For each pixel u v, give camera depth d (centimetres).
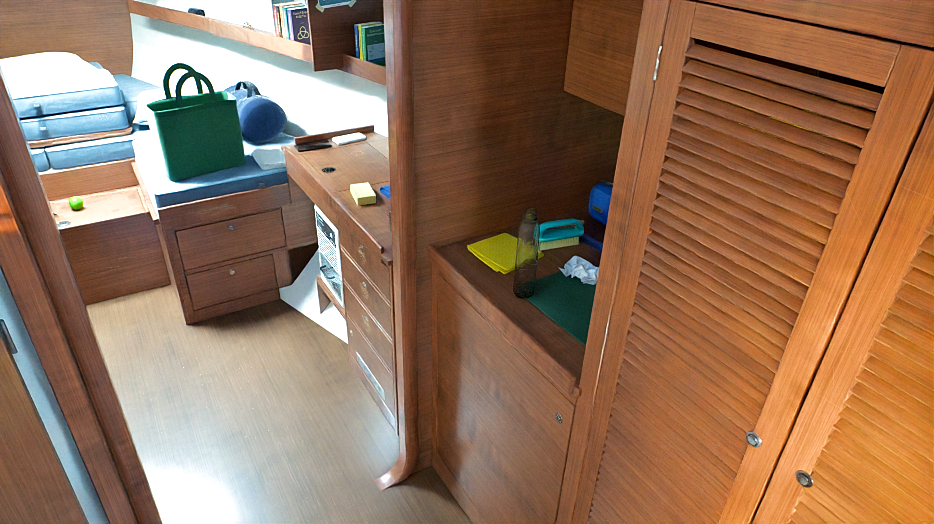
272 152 289.1
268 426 236.9
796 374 84.8
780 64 111.2
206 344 276.6
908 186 67.0
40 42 372.3
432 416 210.4
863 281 73.7
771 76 77.2
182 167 262.8
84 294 295.5
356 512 206.1
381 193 234.3
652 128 95.6
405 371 192.5
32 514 140.2
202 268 278.9
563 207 197.4
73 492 144.5
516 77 164.4
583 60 164.1
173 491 210.9
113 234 289.8
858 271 74.7
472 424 183.1
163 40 377.6
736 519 101.2
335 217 232.8
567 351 140.1
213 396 249.4
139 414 240.0
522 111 170.8
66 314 130.6
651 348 109.7
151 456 223.1
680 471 110.8
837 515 84.8
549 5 159.4
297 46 282.6
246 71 340.8
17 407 127.3
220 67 352.8
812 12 71.0
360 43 258.9
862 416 79.2
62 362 129.9
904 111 65.5
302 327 289.0
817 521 88.3
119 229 290.1
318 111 311.4
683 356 102.4
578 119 183.2
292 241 296.5
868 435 78.0
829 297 77.9
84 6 375.4
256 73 335.8
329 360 270.0
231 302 294.5
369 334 233.0
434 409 207.1
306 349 275.8
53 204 295.6
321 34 257.0
